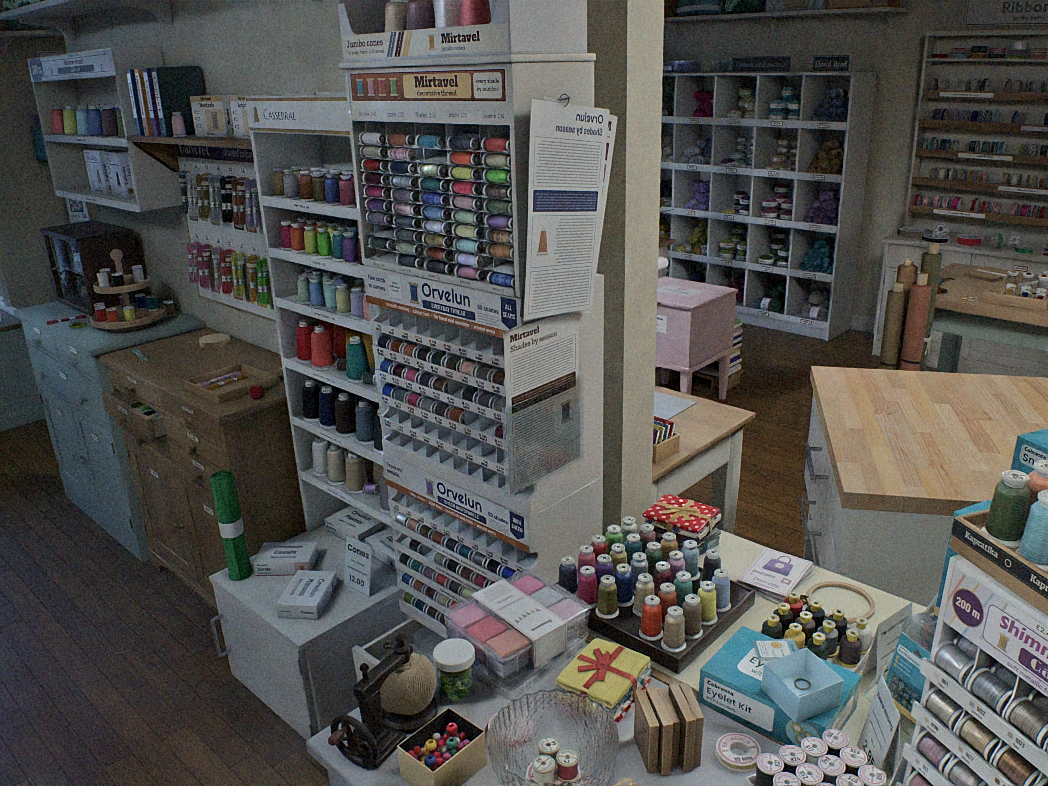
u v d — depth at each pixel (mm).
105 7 2893
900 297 3016
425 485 1896
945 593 905
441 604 2023
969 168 4895
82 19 3156
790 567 1702
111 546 3314
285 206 2142
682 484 2223
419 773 1194
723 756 1245
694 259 5993
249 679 2404
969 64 4726
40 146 4730
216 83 2607
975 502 1630
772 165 5487
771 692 1277
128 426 2902
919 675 1291
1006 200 4808
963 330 3108
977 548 867
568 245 1540
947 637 929
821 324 5471
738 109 5754
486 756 1256
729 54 5729
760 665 1353
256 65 2425
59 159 3377
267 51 2367
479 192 1539
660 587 1511
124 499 3117
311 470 2527
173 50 2735
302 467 2517
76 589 3034
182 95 2597
